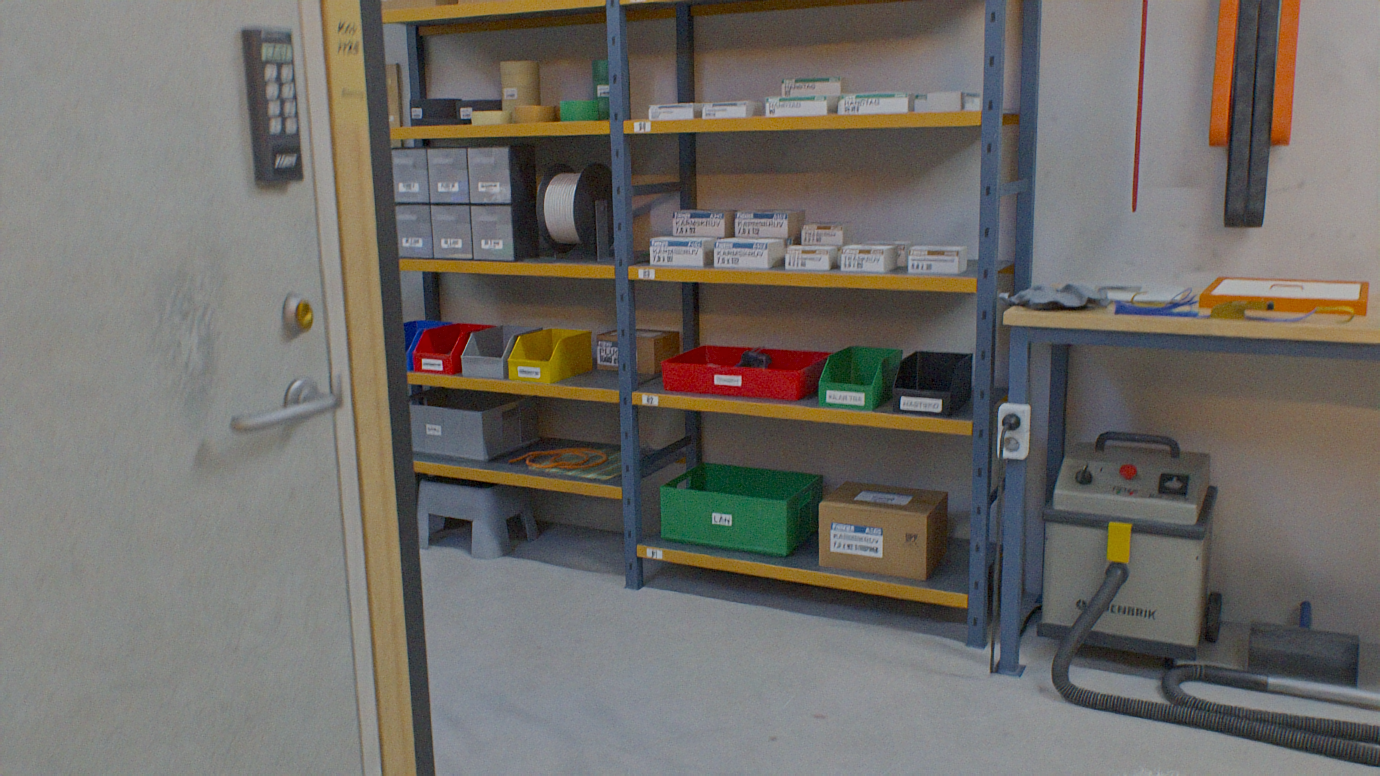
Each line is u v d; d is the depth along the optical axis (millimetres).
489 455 3892
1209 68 3057
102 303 1210
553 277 4082
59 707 1202
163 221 1267
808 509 3585
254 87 1341
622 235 3414
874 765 2593
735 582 3668
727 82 3660
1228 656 3082
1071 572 2990
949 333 3496
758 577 3705
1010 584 2969
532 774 2588
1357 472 3081
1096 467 3023
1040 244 3331
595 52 3845
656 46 3744
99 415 1217
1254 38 2932
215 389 1344
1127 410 3310
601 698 2931
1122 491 2937
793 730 2753
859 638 3243
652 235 3878
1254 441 3178
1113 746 2649
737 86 3648
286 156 1380
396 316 1620
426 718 1742
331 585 1530
